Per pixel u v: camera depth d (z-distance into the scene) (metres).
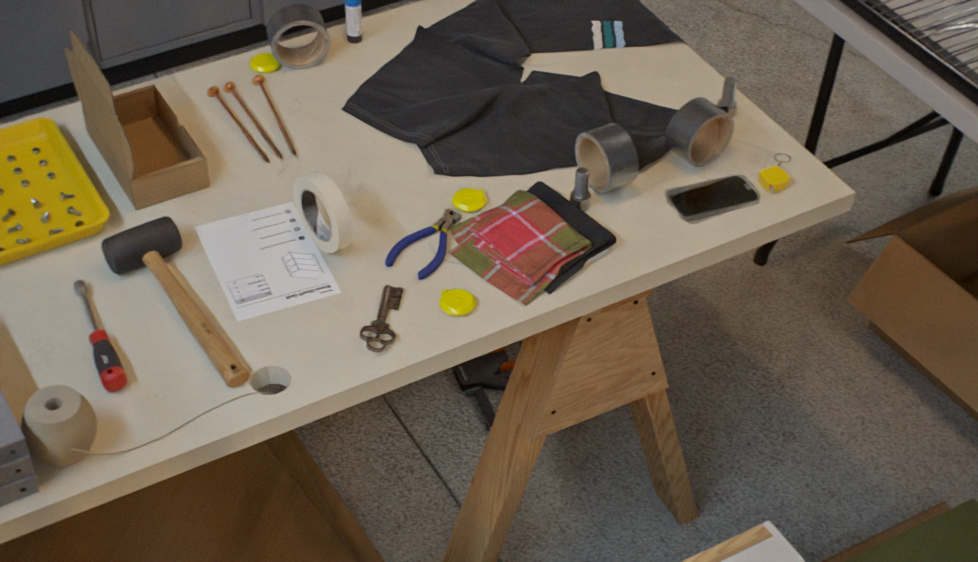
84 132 2.402
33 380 2.024
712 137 2.372
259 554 2.745
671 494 2.752
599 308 2.183
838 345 3.172
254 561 2.734
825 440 2.986
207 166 2.282
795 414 3.033
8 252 2.157
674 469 2.693
